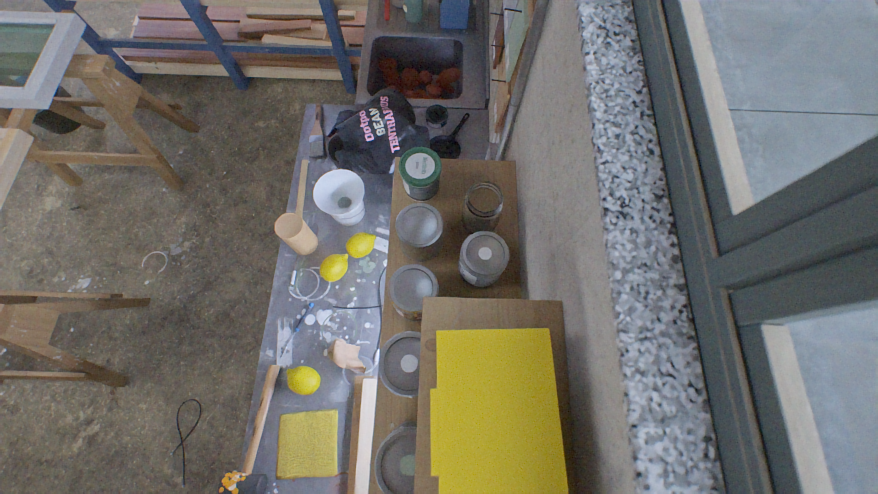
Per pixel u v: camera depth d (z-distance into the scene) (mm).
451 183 879
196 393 1933
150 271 2142
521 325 515
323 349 1172
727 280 305
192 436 1867
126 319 2050
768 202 279
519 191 851
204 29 2137
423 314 517
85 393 1923
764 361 280
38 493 1775
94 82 1733
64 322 2039
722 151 336
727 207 321
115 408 1902
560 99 569
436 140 1434
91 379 1719
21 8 2787
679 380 321
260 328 2048
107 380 1835
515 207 862
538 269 665
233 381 1956
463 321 515
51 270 2133
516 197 870
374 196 1352
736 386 292
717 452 304
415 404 719
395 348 644
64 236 2202
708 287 326
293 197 1344
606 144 400
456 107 1522
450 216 851
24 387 1927
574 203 495
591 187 440
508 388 392
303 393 1077
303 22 2483
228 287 2120
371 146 1284
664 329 336
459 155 1399
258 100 2551
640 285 349
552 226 589
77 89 2553
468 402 386
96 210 2260
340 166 1214
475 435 376
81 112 2302
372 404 1072
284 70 2492
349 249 1220
